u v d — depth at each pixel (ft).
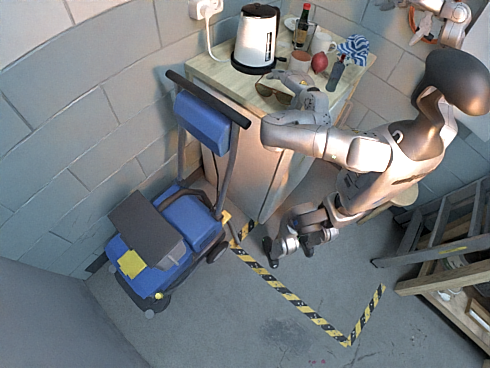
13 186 1.949
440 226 3.250
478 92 0.801
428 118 1.172
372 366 3.506
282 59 2.684
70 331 2.459
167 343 3.754
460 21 1.095
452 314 3.218
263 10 2.165
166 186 4.550
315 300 4.181
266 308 4.117
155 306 3.858
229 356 3.686
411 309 3.995
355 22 3.064
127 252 3.325
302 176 4.895
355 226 4.915
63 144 2.213
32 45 1.384
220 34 2.959
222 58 2.867
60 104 1.918
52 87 1.749
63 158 2.314
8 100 1.485
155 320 3.944
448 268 3.521
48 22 1.368
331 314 4.042
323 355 3.672
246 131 2.945
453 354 3.419
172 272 3.264
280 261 4.552
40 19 1.305
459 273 2.695
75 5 1.440
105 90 2.238
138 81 2.503
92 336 2.821
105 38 1.852
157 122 3.217
